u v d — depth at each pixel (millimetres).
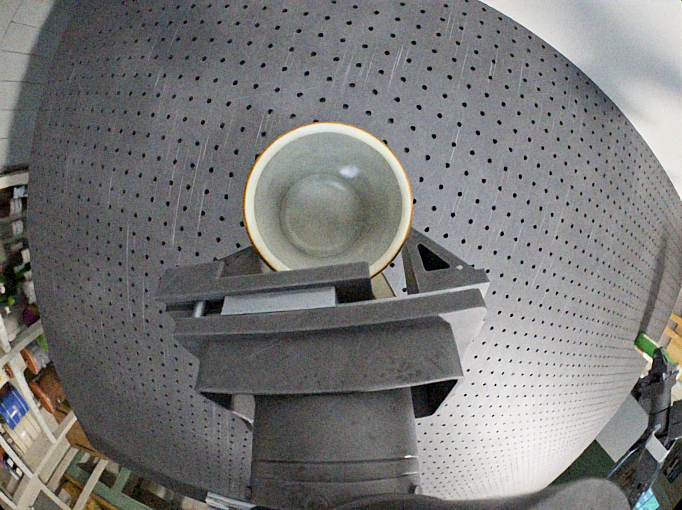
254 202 131
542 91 262
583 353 385
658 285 359
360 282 92
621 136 271
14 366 444
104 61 233
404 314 78
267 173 139
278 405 73
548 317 353
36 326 622
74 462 871
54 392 730
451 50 253
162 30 232
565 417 446
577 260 328
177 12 225
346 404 70
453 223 310
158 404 390
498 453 458
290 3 234
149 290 326
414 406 114
